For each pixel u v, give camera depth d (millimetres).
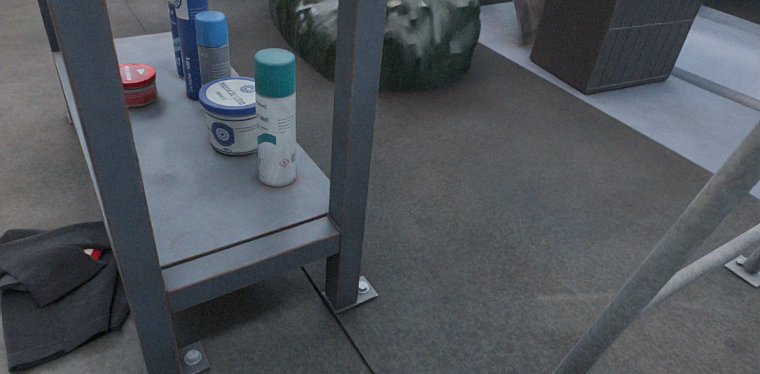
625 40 1494
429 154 1224
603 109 1489
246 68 1508
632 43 1515
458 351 791
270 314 817
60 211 965
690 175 1245
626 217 1093
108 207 523
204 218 726
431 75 1487
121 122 484
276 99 710
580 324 853
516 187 1146
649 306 596
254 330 791
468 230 1017
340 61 611
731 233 1080
